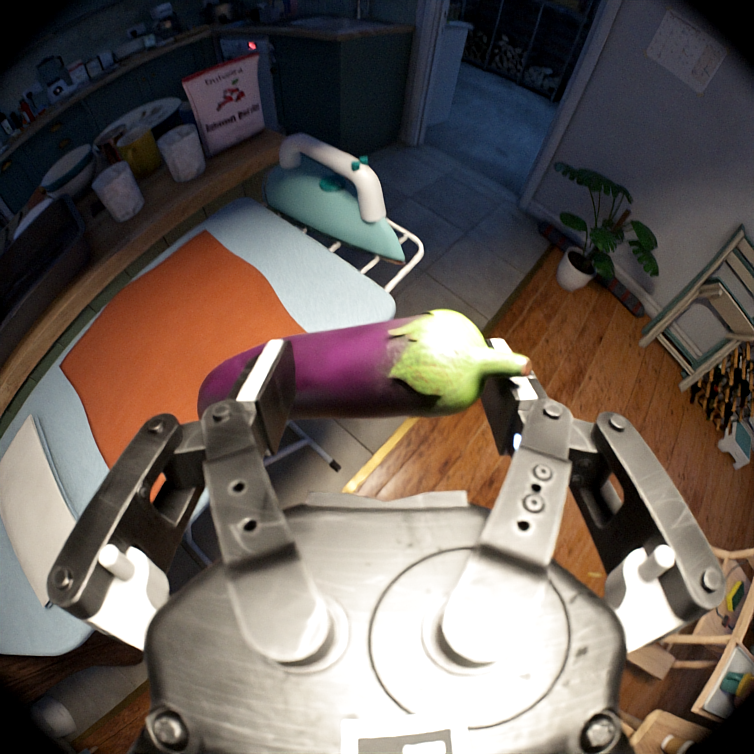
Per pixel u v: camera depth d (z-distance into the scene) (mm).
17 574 248
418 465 1242
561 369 1434
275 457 1021
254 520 50
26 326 361
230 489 55
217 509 52
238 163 524
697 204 956
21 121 888
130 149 431
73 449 343
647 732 265
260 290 451
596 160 1242
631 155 1073
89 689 664
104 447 351
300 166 482
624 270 1580
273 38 1193
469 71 2965
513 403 87
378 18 1239
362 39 1109
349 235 489
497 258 1650
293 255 478
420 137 1955
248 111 493
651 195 1139
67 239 447
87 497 323
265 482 57
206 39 1310
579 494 80
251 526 51
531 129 2376
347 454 1241
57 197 415
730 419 1270
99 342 405
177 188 496
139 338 413
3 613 206
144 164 487
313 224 504
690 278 1242
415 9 1084
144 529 60
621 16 537
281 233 494
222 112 453
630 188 1208
